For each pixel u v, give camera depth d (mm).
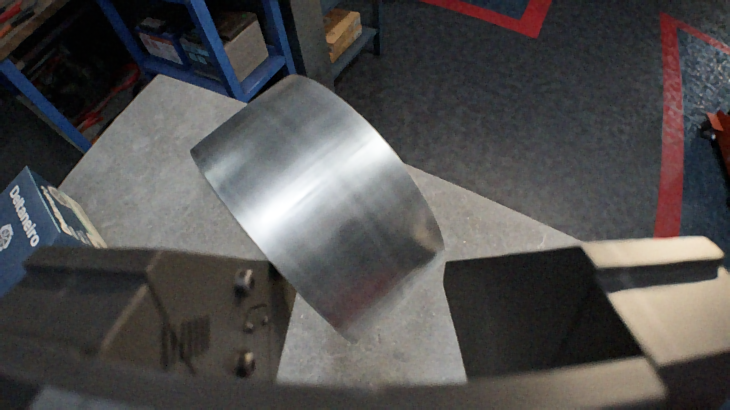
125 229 457
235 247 434
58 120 1078
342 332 115
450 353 360
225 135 114
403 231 111
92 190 495
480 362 84
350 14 1573
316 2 1090
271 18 991
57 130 1551
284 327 112
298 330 383
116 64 1747
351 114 107
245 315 76
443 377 350
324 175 102
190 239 443
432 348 364
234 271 71
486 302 82
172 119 546
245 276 72
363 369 360
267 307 94
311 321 387
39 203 345
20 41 819
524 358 58
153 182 490
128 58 1757
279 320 106
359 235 105
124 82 1654
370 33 1668
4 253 318
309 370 363
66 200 434
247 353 71
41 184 381
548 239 409
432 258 126
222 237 441
